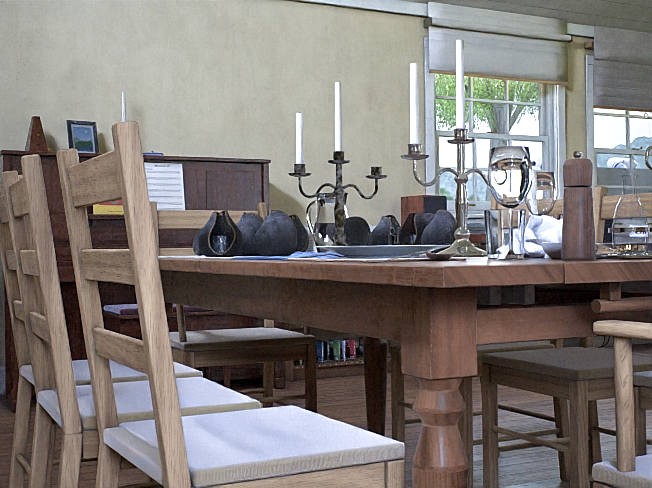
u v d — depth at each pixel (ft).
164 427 4.321
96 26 16.937
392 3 19.776
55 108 16.587
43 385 6.947
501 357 8.671
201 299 7.963
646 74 22.940
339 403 14.901
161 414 4.316
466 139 6.868
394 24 19.911
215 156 17.994
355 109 19.451
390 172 19.841
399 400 10.314
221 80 18.062
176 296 8.605
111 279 4.856
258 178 17.103
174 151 17.611
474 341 4.670
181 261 7.277
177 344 10.419
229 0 18.150
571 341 22.099
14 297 8.427
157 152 17.456
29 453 11.507
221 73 18.063
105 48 17.011
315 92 19.016
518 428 12.717
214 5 18.004
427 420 4.668
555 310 5.048
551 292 6.820
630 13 22.412
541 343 9.794
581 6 21.689
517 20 21.264
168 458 4.330
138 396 6.595
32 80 16.405
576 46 22.298
